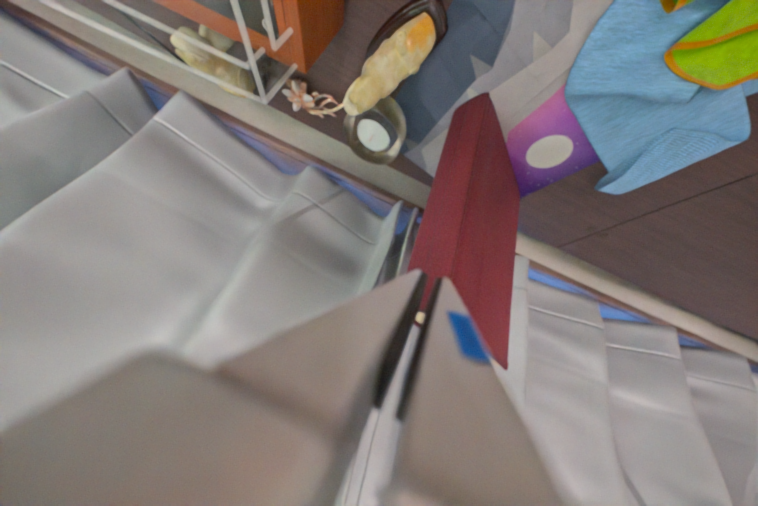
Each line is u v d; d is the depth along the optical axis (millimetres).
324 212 350
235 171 342
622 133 224
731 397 429
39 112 265
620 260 370
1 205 259
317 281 328
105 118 305
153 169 280
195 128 314
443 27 191
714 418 427
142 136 280
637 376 415
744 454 402
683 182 249
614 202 289
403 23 190
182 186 297
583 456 337
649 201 276
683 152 220
